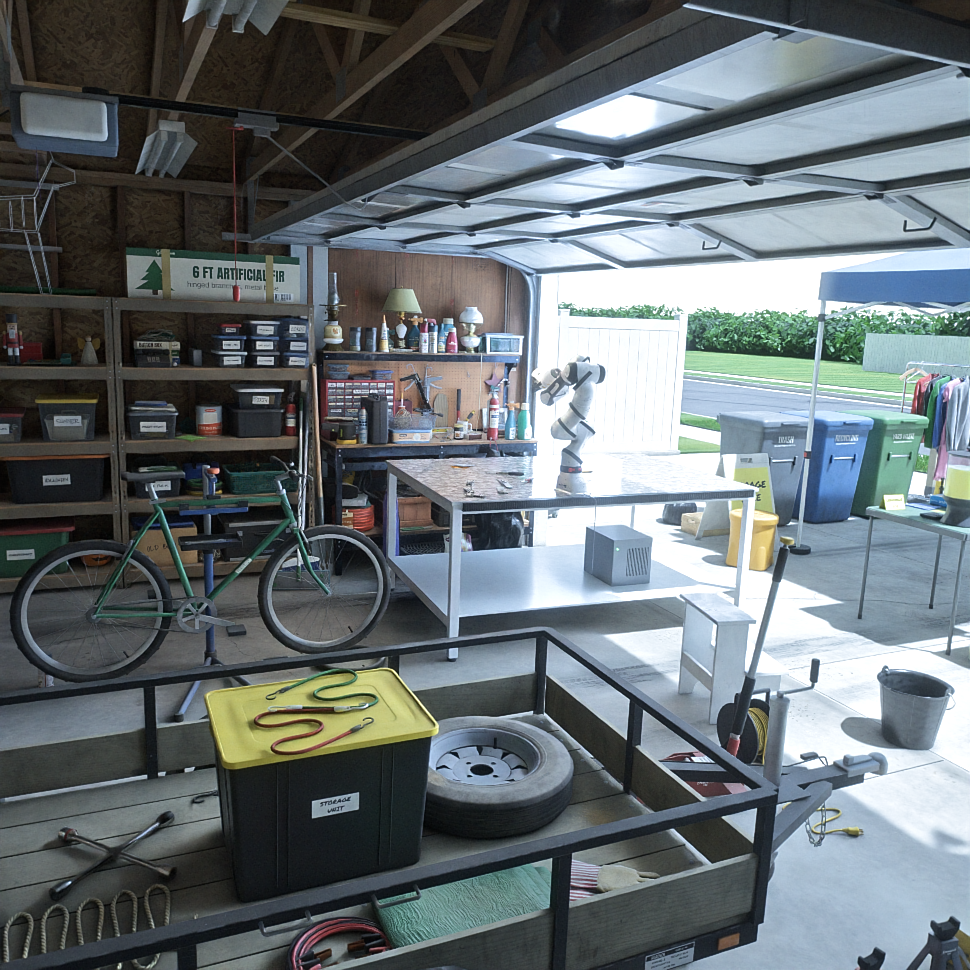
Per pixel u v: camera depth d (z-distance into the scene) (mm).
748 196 3441
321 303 6206
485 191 3518
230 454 6228
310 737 2003
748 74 3099
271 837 1963
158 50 4423
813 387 6826
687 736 2221
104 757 2429
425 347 6331
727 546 7167
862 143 2411
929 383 8430
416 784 2085
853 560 6867
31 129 2853
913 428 8256
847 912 2698
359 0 3226
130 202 5676
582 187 3374
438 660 4571
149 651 3959
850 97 1812
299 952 1805
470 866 1650
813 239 3851
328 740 1968
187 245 5779
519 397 6968
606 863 2174
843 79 1809
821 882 2840
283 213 4626
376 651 2695
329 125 3399
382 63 3007
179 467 5751
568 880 1754
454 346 6419
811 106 1898
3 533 5231
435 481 4910
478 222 4675
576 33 4759
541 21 4483
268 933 1465
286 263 5647
